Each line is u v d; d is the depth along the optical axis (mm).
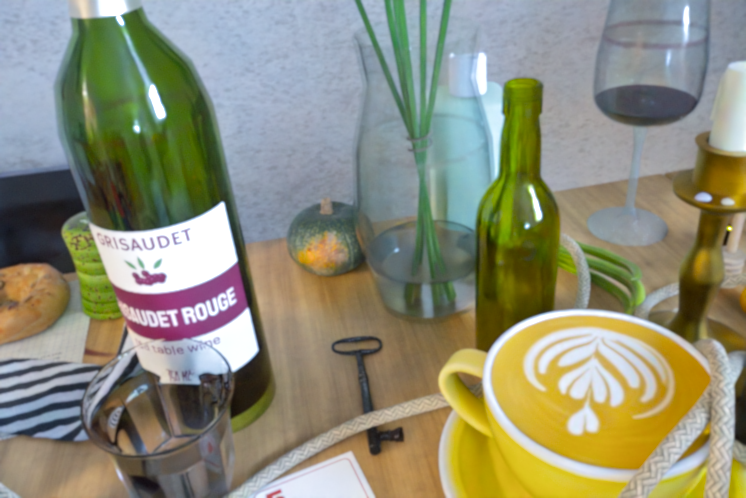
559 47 1030
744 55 1103
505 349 328
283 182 1056
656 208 582
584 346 325
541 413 290
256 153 1022
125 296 337
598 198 607
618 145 1146
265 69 958
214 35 920
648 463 252
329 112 1011
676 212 573
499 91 493
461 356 341
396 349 448
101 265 485
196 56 929
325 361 443
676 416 282
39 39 879
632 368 309
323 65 972
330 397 414
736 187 338
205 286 335
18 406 426
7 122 925
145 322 341
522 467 285
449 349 443
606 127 1122
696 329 395
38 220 894
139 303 334
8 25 863
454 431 354
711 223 359
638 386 299
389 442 378
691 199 344
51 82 909
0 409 425
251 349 375
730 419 262
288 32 937
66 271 914
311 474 362
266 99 981
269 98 981
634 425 280
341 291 512
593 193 616
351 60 976
